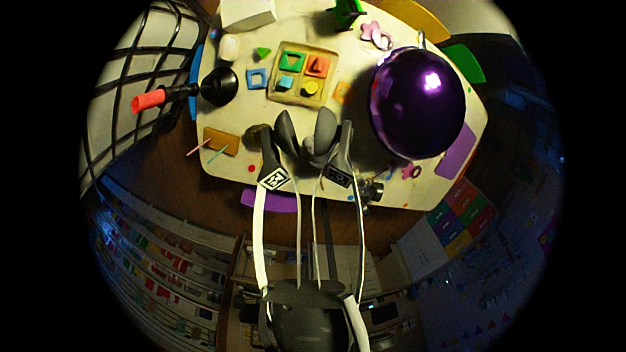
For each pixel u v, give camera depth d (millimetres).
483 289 657
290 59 303
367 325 1339
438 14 213
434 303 1315
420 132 264
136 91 180
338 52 295
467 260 1168
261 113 393
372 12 219
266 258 1665
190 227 1470
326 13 227
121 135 208
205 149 431
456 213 1290
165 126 653
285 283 82
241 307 1058
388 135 312
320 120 86
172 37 154
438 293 1364
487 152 1203
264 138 95
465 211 1165
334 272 565
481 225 894
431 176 608
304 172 532
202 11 256
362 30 263
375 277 1638
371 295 1359
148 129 465
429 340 838
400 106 249
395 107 256
